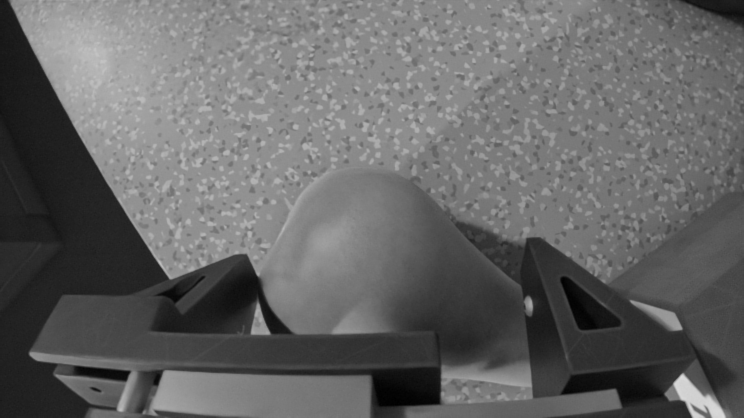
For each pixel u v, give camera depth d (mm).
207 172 178
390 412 69
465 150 170
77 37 190
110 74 187
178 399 68
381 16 177
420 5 176
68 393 1109
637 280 145
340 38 178
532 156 168
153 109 183
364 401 65
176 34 185
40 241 1048
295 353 71
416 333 71
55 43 192
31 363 1127
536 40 171
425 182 171
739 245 107
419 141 172
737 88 162
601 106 167
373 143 173
